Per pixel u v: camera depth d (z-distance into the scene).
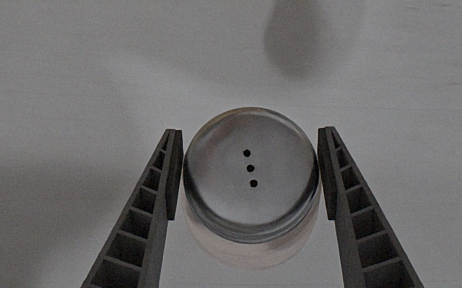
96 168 0.384
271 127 0.182
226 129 0.184
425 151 0.394
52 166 0.384
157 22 0.447
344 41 0.442
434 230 0.363
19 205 0.369
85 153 0.389
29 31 0.439
